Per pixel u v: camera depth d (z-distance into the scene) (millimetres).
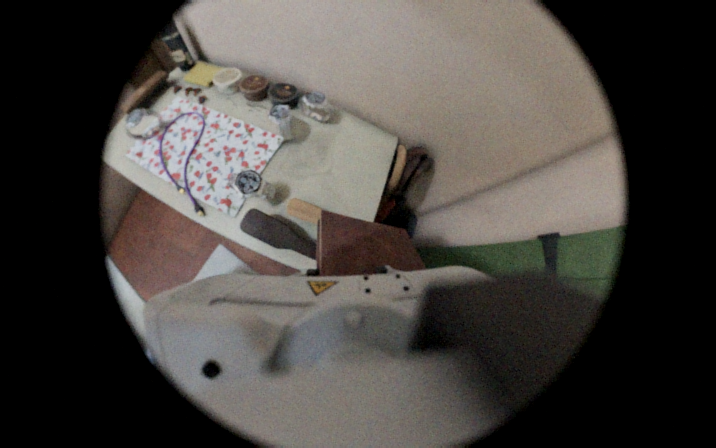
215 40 277
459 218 582
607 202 168
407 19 193
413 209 845
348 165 364
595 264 154
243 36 266
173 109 272
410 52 239
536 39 141
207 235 877
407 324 51
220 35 265
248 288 78
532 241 281
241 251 921
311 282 94
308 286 89
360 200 347
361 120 418
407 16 189
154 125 248
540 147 285
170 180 237
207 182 262
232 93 335
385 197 461
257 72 358
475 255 421
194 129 279
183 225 838
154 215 779
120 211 653
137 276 632
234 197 271
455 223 593
